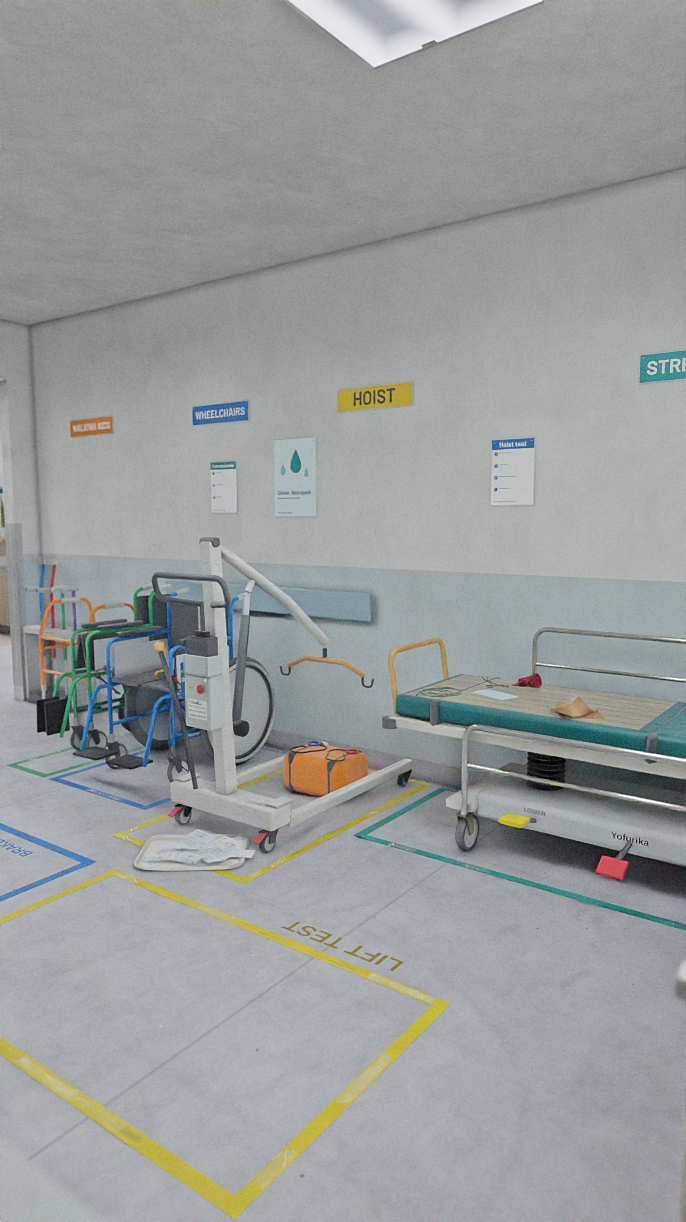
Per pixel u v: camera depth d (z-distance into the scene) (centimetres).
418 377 394.6
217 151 299.9
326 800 351.9
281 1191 163.6
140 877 305.2
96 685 556.5
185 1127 180.7
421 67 243.8
